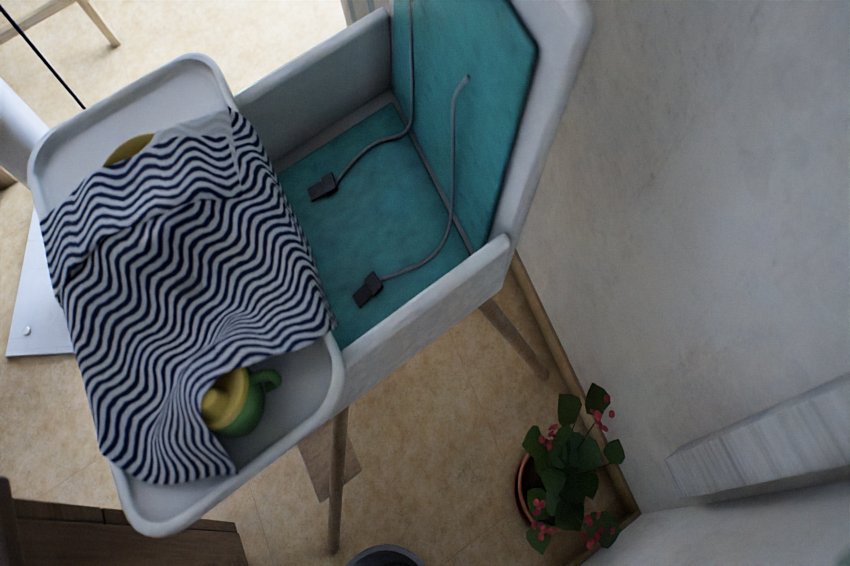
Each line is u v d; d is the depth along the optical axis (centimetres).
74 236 64.9
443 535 131.8
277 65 167.0
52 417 135.6
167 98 75.7
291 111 87.6
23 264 145.0
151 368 63.8
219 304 67.6
